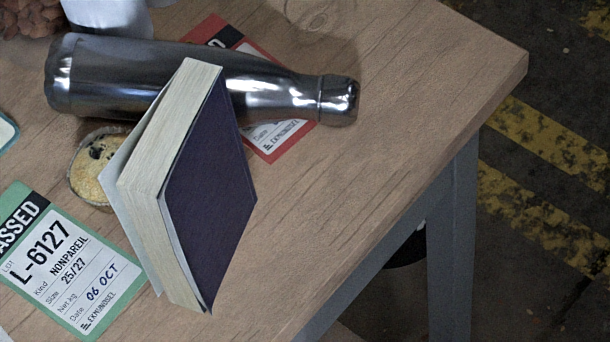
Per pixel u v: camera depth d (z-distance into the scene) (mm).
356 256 925
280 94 943
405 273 1958
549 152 2054
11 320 911
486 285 1929
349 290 1050
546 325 1878
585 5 2226
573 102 2107
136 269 923
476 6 2252
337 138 972
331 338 1691
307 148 969
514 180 2032
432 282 1344
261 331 884
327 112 945
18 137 1006
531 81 2142
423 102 982
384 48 1017
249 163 967
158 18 1064
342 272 919
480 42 1010
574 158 2043
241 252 923
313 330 1031
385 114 979
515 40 2197
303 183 951
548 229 1973
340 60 1015
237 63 942
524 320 1887
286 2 1058
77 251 937
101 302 910
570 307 1890
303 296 896
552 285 1916
